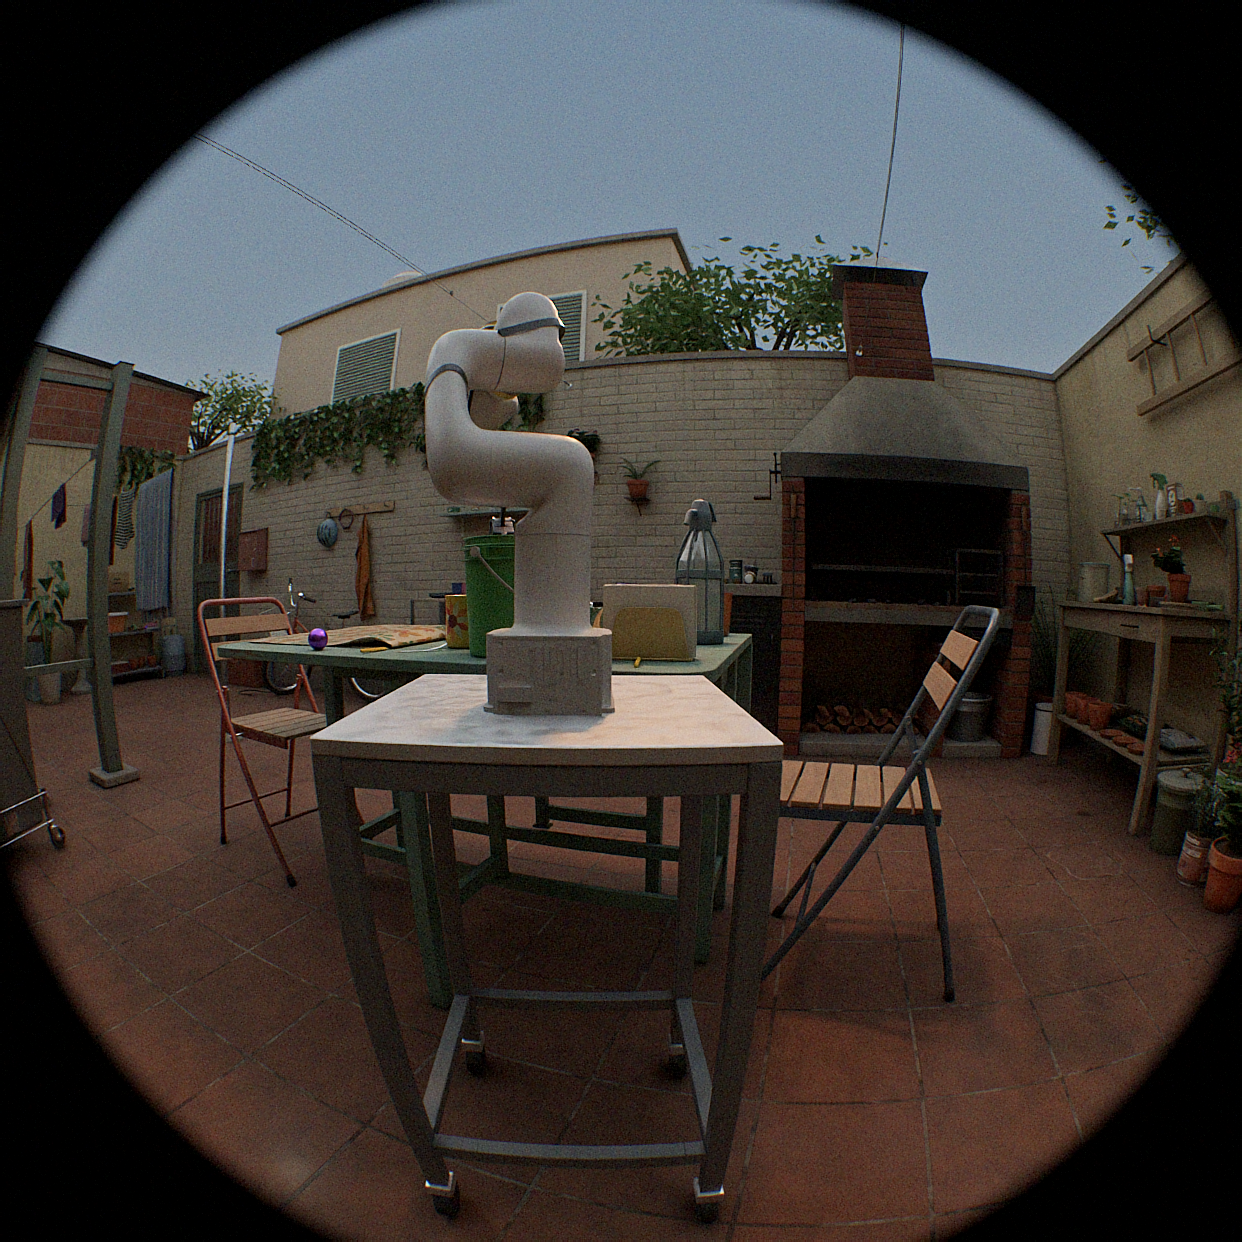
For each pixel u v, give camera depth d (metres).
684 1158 0.534
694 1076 0.693
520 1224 0.526
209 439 8.483
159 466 4.966
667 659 1.005
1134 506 2.365
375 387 8.175
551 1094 0.850
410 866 1.054
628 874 1.818
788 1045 0.982
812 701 3.874
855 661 3.784
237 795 2.182
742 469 3.866
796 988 1.182
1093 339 2.454
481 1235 0.490
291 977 1.075
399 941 1.329
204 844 1.657
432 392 0.615
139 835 1.581
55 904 0.954
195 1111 0.551
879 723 3.325
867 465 2.969
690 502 3.969
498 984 1.198
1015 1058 0.781
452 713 0.588
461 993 0.870
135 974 0.859
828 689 3.842
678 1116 0.798
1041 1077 0.697
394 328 8.077
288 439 4.753
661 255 6.994
